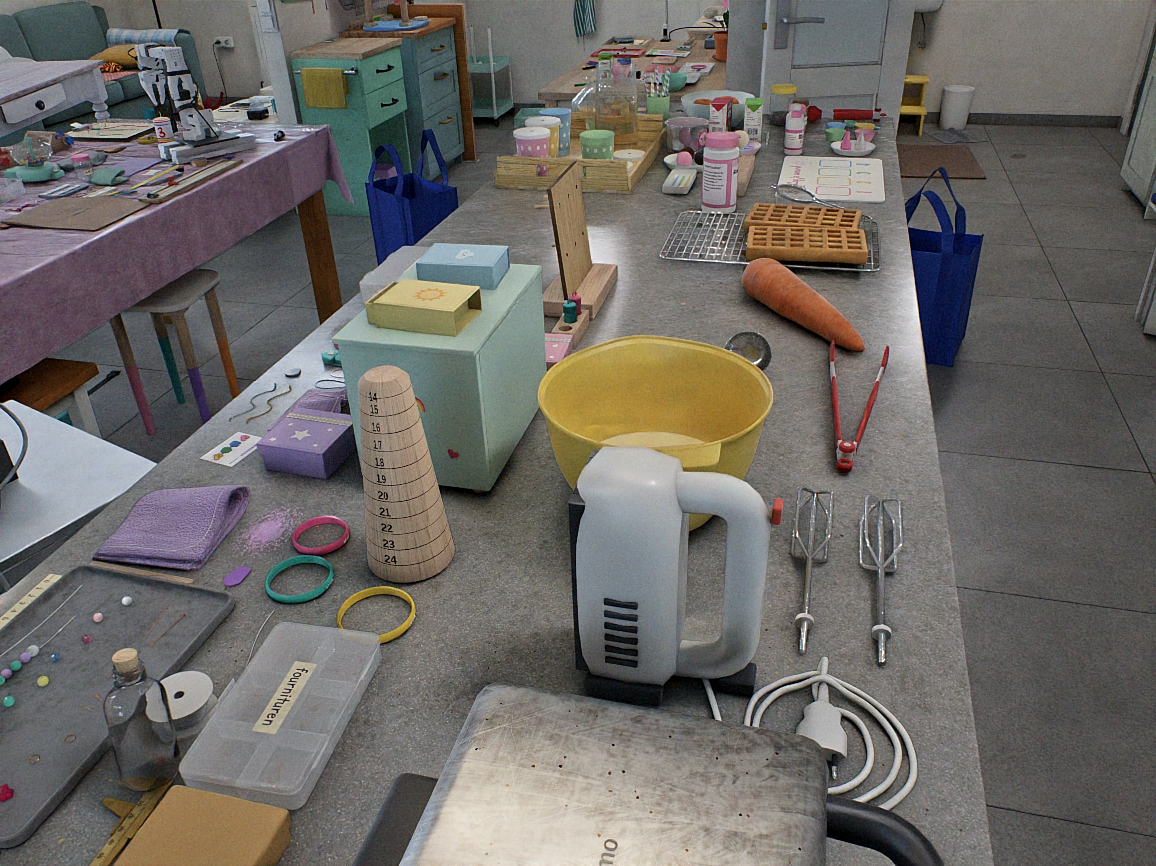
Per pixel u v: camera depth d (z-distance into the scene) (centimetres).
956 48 571.1
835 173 185.1
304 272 402.1
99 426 291.4
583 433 92.8
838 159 193.9
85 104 555.4
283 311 365.7
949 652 72.4
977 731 177.9
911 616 76.0
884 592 76.6
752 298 133.5
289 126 311.0
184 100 277.7
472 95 662.6
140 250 230.9
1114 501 239.9
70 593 81.5
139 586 82.0
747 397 88.1
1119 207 440.6
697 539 85.7
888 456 96.6
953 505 240.7
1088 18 545.6
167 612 78.9
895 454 96.9
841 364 114.9
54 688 71.8
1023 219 430.4
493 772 49.9
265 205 280.0
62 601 80.6
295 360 120.9
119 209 233.9
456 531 87.9
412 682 71.5
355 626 77.1
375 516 79.3
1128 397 285.7
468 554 84.9
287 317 360.5
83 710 69.7
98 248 217.5
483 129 622.1
